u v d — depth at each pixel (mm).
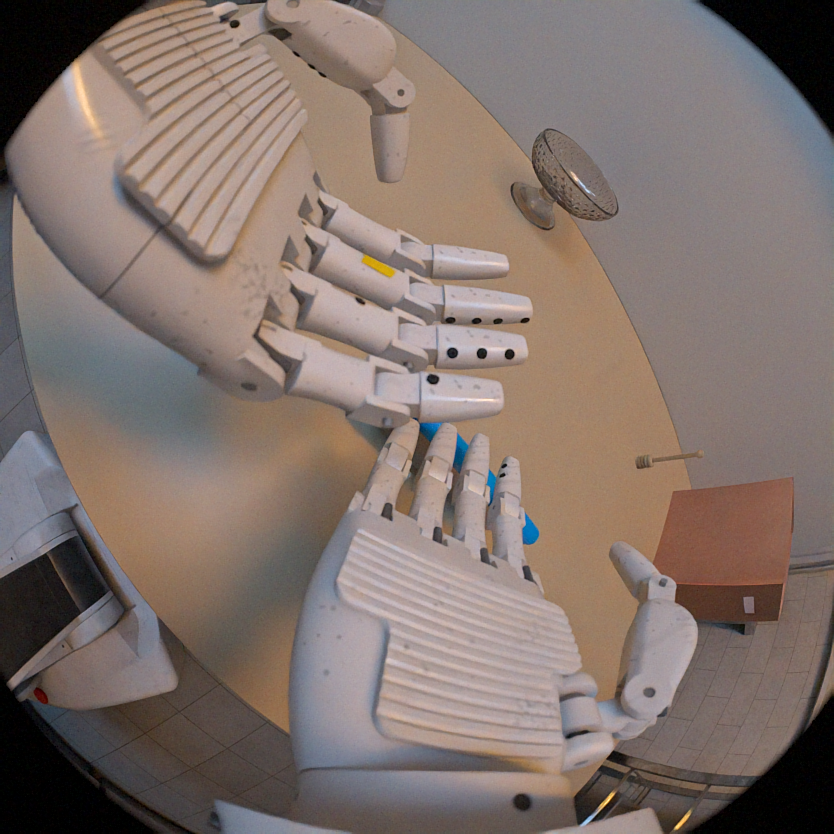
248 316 63
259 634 205
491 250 389
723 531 400
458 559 109
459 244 364
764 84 126
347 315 95
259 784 631
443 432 187
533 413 372
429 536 125
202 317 55
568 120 408
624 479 451
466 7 331
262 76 54
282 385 77
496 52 385
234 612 201
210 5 868
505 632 79
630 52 252
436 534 125
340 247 101
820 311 263
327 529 247
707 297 420
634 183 406
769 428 418
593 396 438
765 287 332
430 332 111
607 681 385
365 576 77
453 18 364
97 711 438
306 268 91
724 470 526
